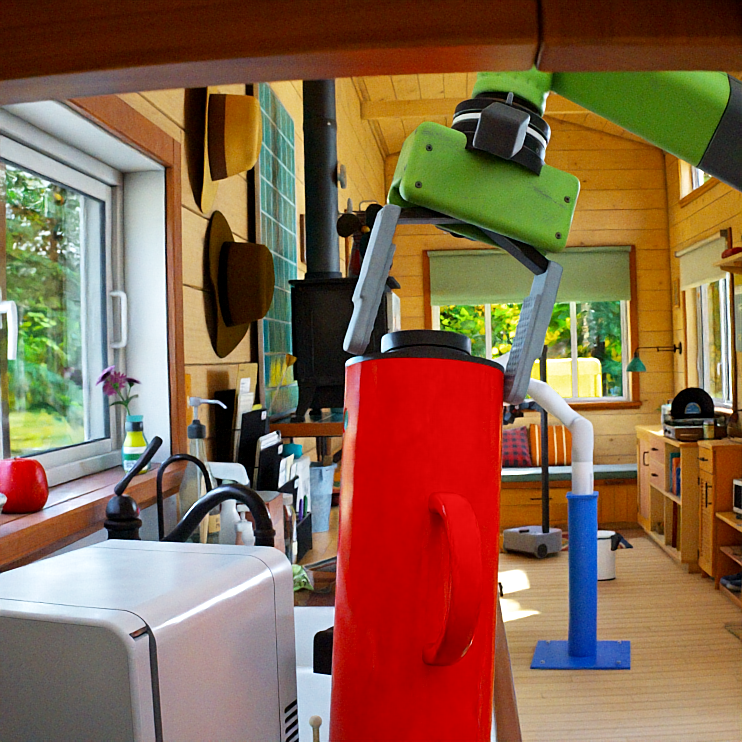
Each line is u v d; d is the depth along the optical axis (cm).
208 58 17.2
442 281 857.1
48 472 164.0
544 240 65.2
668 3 16.4
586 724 369.6
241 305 246.2
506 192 64.7
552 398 457.5
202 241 236.6
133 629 61.6
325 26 16.9
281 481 242.2
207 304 240.1
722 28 16.3
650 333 844.6
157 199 205.1
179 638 66.0
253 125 230.5
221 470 203.0
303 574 199.5
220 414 244.0
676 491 650.7
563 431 841.2
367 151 701.0
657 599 559.2
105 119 163.9
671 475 667.4
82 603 65.3
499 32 16.7
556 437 838.0
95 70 17.4
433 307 869.8
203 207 234.4
